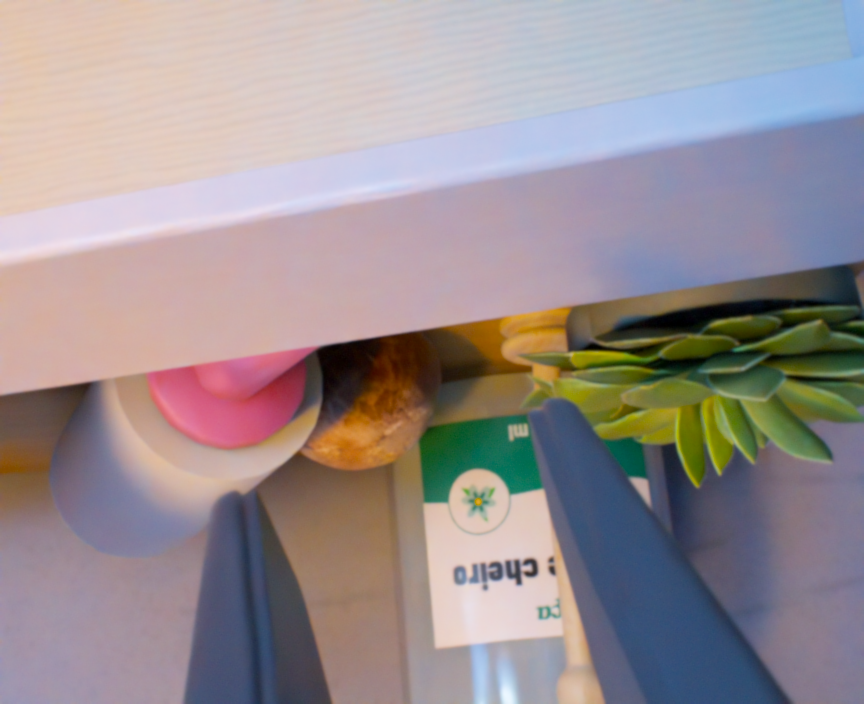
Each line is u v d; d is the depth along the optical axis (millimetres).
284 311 141
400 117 116
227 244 122
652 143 110
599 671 85
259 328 145
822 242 134
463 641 370
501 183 114
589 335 232
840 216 128
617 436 255
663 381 211
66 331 141
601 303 230
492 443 384
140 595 473
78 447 339
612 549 72
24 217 122
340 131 117
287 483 489
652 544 72
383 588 479
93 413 318
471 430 386
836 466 504
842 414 235
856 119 108
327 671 469
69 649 466
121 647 467
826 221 129
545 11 115
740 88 109
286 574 85
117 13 126
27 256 122
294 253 125
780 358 234
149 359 152
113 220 120
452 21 117
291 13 122
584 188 117
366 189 115
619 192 118
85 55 126
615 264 135
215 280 130
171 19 125
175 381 291
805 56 109
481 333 368
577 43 114
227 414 294
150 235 119
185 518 335
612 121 111
